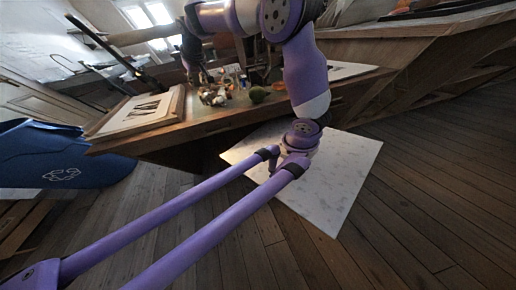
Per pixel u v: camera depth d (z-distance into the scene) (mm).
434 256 514
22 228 780
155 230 764
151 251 687
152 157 600
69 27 2246
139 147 467
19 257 778
